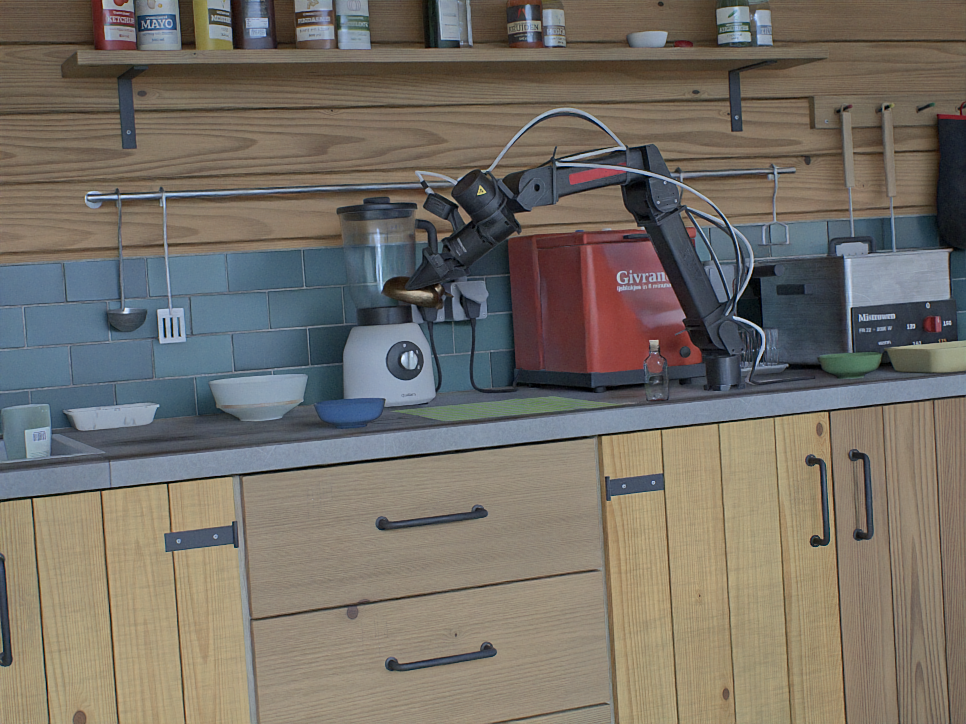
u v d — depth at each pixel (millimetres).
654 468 2710
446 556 2566
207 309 3067
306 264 3141
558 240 3054
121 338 3005
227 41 2952
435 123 3253
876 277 3119
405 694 2543
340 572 2498
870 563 2884
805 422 2825
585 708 2669
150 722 2388
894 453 2900
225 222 3090
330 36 3017
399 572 2535
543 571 2632
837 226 3619
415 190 3239
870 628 2887
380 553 2522
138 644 2378
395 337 2946
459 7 3268
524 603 2620
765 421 2793
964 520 2963
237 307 3089
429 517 2512
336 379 3170
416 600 2547
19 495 2284
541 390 3159
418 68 3148
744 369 3184
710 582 2756
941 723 2952
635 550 2699
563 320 3057
